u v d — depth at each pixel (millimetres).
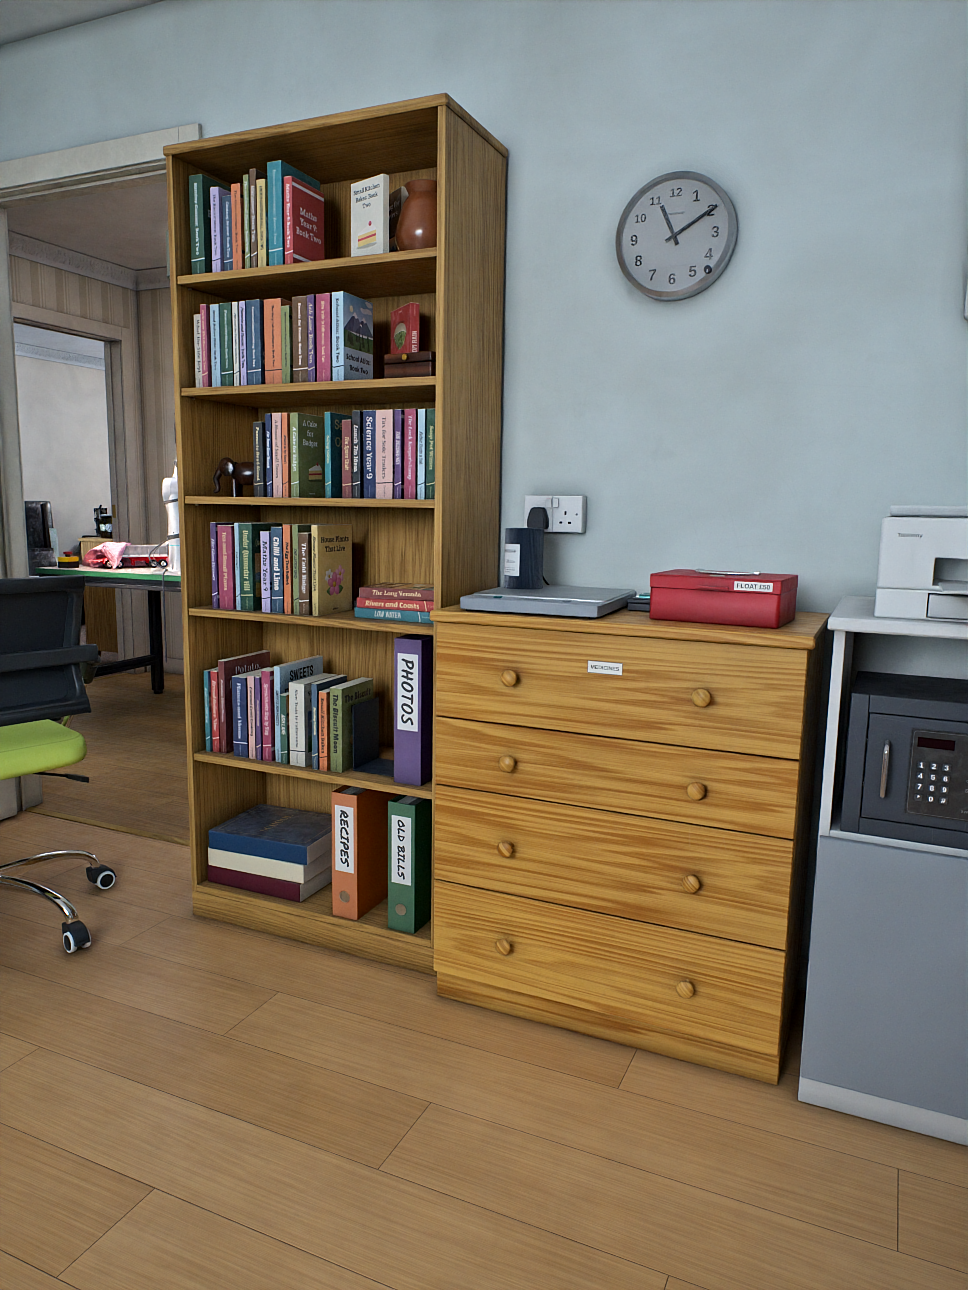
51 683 2284
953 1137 1608
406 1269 1325
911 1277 1325
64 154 2680
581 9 2030
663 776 1749
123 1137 1589
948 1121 1608
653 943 1805
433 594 2094
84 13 2554
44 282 4960
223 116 2453
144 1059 1811
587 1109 1683
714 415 2030
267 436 2177
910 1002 1588
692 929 1767
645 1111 1680
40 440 8416
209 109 2469
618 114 2027
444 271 1898
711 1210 1446
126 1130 1607
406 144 2054
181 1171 1511
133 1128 1612
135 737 4249
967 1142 1599
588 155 2067
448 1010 2004
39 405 8377
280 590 2221
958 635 1468
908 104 1796
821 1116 1674
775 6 1870
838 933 1623
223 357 2198
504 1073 1785
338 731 2208
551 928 1895
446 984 2047
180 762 3858
